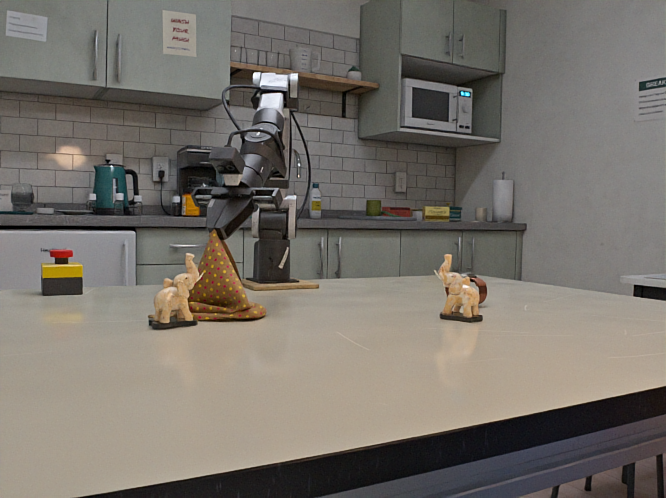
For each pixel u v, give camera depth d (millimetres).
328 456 386
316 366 610
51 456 366
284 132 1282
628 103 2810
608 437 535
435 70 3480
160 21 2604
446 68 3426
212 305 897
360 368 605
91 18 2465
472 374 589
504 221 3376
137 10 2554
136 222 2334
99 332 752
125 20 2532
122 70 2540
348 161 3490
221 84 2756
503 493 476
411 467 418
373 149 3569
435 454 427
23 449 375
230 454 379
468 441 442
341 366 612
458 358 656
